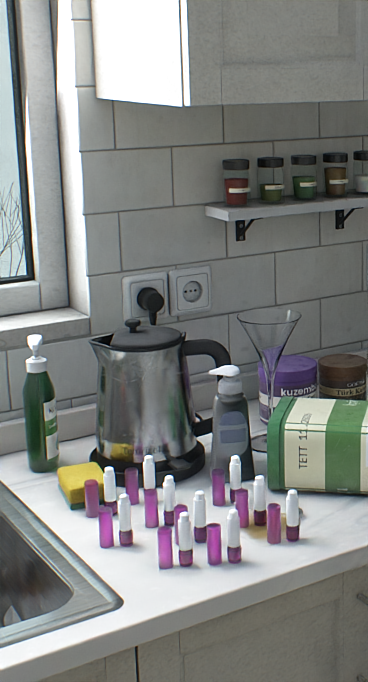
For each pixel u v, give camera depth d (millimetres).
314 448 1526
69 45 1673
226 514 1486
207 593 1272
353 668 1484
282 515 1484
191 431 1620
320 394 1920
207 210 1844
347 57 1597
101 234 1747
